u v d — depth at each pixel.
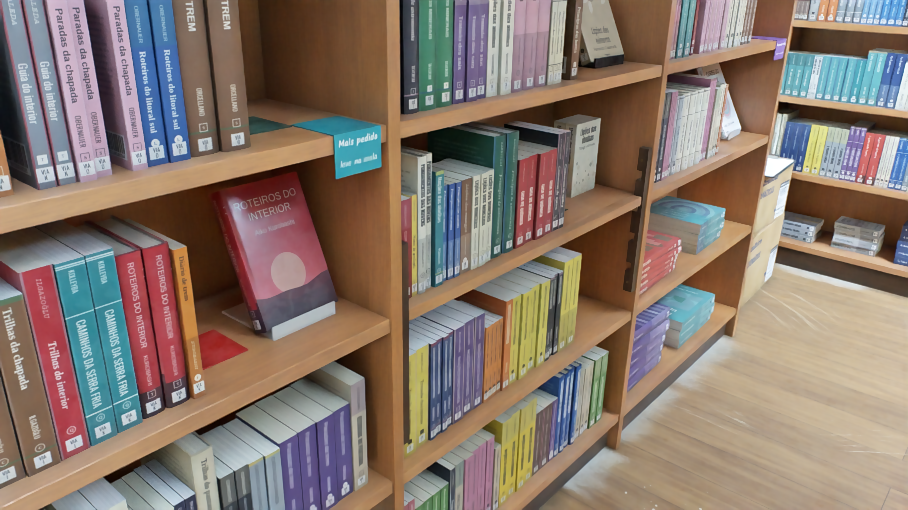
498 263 1.354
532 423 1.682
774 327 2.749
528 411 1.643
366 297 1.162
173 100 0.800
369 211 1.098
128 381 0.849
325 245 1.195
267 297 1.066
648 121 1.704
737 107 2.425
